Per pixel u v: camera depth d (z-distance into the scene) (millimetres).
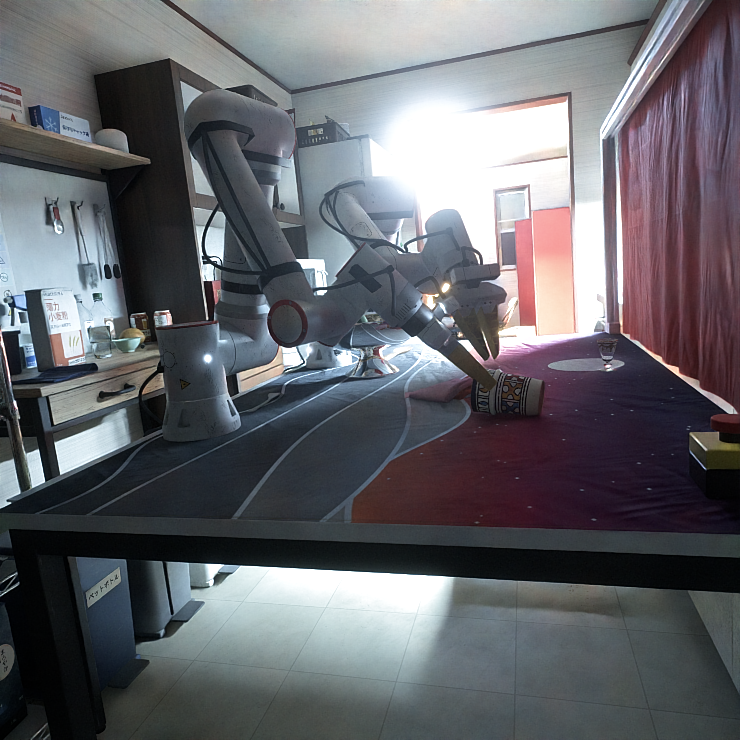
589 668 1483
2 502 1702
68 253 1964
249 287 1148
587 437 857
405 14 3018
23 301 1682
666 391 1087
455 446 874
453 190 8079
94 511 747
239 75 3296
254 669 1603
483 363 1596
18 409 1245
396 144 3903
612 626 1641
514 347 1842
